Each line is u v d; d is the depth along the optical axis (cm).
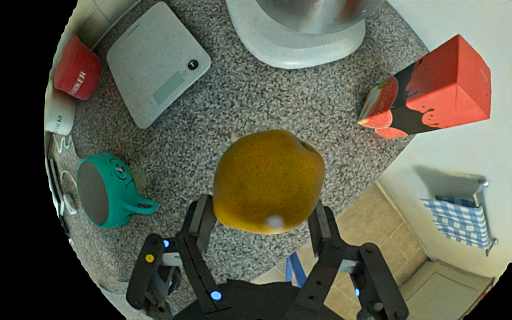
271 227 11.5
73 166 27.8
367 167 37.3
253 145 11.8
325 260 10.1
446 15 32.3
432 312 72.7
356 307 119.9
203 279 7.7
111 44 32.6
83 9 17.7
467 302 51.5
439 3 31.7
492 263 49.8
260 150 11.5
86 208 19.9
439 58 19.1
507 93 27.7
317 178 12.0
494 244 48.2
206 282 7.6
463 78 15.4
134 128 32.2
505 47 22.2
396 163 95.4
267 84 36.5
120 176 24.3
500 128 34.1
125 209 23.7
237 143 12.6
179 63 33.0
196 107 34.4
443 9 31.9
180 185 32.5
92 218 19.7
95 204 23.3
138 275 6.7
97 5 22.4
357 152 37.4
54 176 22.4
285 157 11.3
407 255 130.0
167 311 6.0
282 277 117.0
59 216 17.7
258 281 114.5
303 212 11.9
